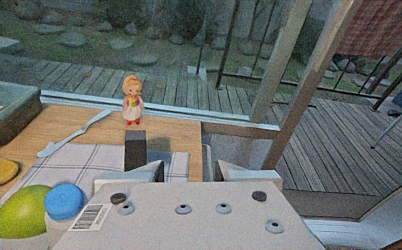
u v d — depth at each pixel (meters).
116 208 0.085
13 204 0.273
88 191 0.375
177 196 0.094
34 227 0.277
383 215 1.132
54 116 0.505
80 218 0.078
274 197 0.094
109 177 0.115
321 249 0.065
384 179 1.582
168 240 0.069
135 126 0.525
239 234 0.071
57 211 0.232
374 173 1.615
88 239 0.068
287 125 0.670
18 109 0.428
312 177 1.479
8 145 0.421
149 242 0.068
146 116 0.562
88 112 0.537
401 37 1.983
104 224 0.076
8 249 0.297
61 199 0.241
